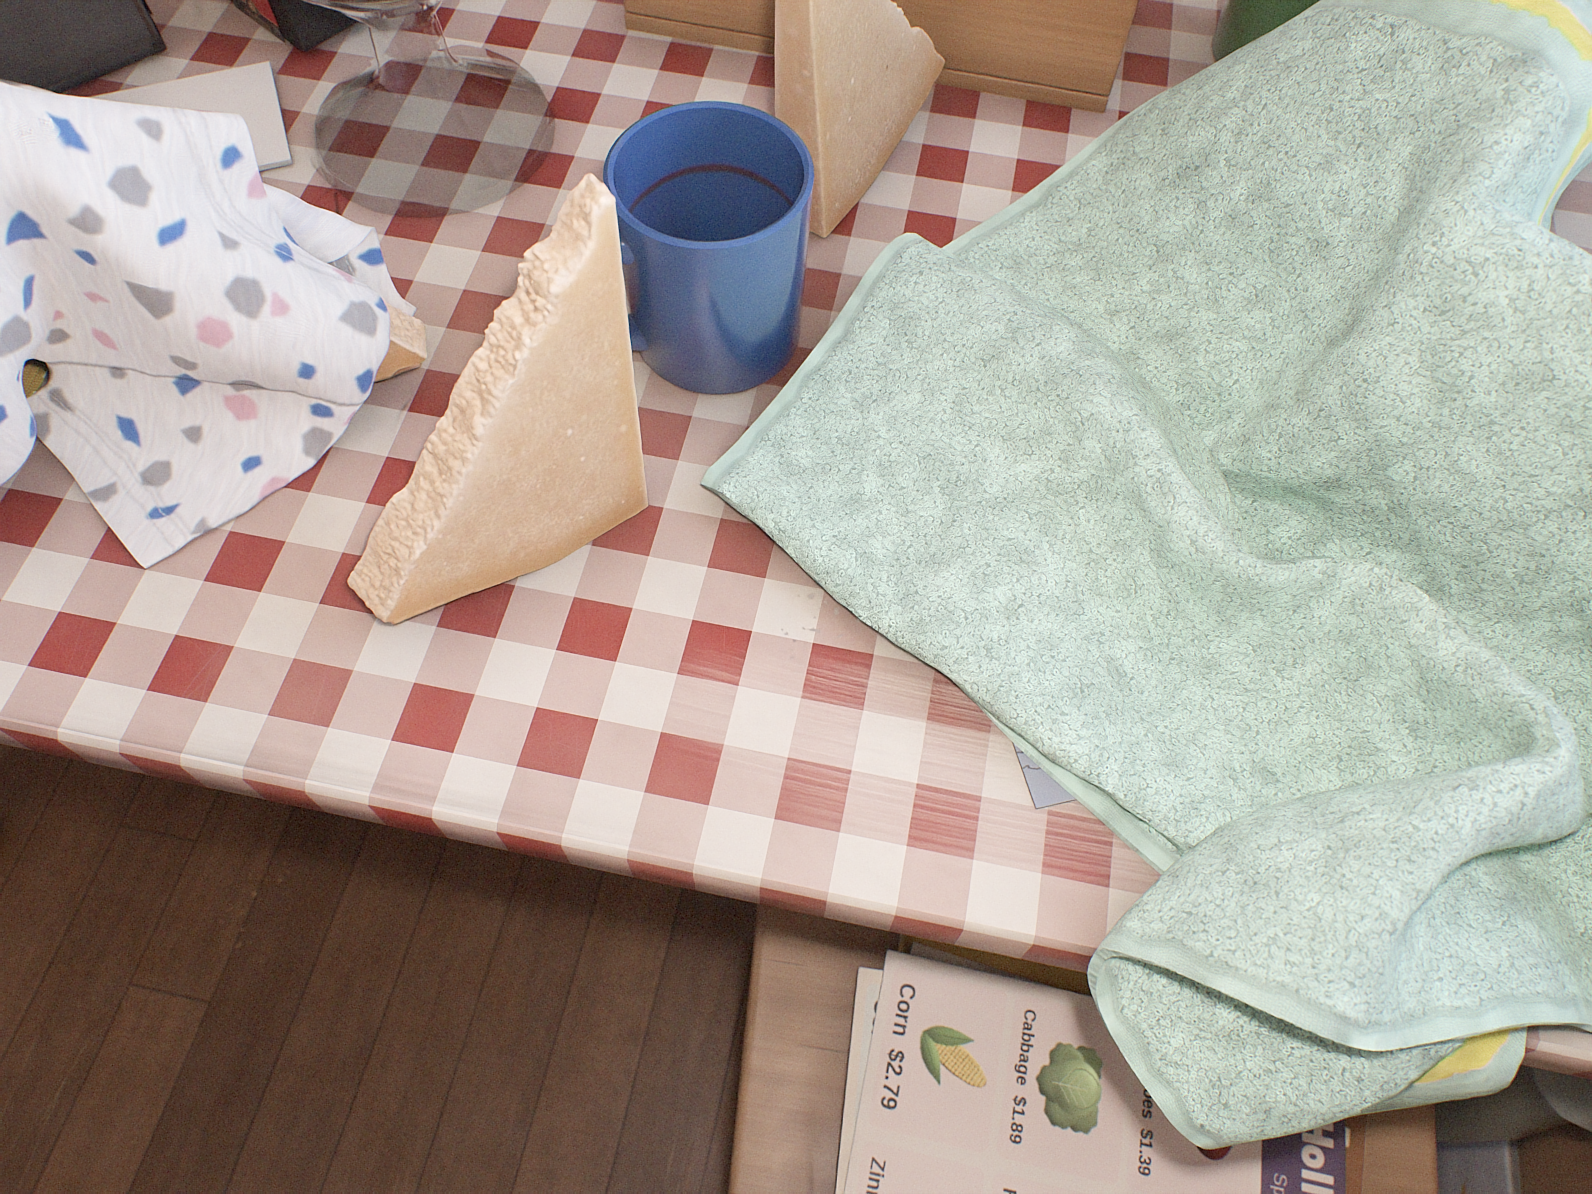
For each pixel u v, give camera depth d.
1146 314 0.498
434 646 0.460
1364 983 0.342
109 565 0.474
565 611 0.469
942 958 0.665
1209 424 0.485
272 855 1.172
